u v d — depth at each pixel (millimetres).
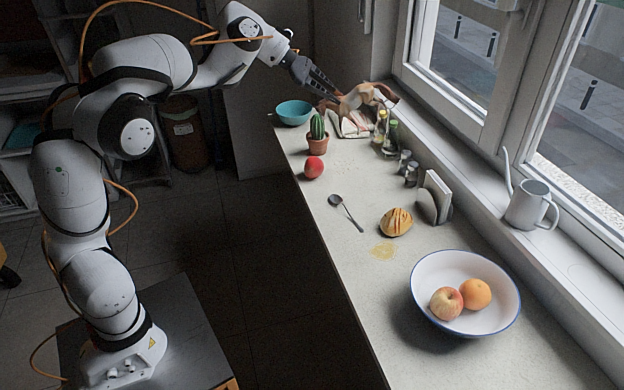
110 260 807
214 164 3061
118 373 978
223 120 3189
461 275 1032
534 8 921
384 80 1735
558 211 914
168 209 2664
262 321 1991
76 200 700
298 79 1045
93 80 694
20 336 1954
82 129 687
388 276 1066
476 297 929
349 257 1120
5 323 2013
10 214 2521
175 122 2708
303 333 1935
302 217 2576
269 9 2211
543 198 946
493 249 1132
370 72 1701
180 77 797
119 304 777
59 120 707
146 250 2380
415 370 865
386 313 978
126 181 2687
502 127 1118
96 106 682
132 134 682
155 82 751
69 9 2428
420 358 886
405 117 1481
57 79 2135
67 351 1058
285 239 2428
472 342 913
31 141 2397
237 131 2620
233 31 923
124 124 670
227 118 2565
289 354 1852
